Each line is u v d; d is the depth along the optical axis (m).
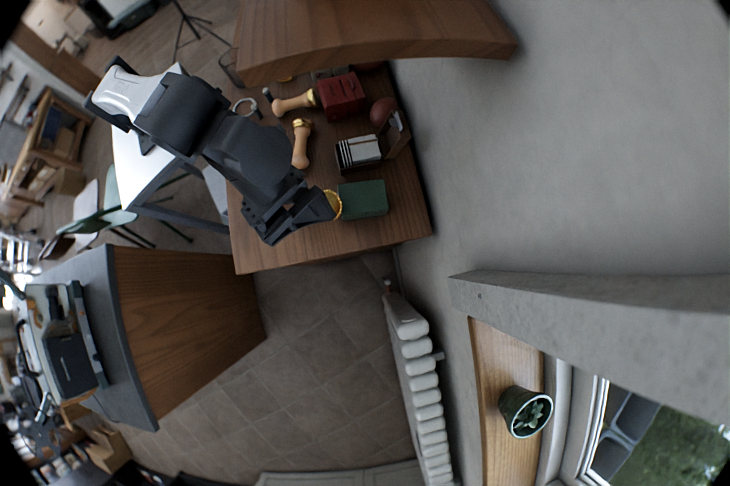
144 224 1.267
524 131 0.189
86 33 1.516
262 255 0.487
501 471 0.306
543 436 0.315
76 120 1.157
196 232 1.282
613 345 0.082
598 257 0.135
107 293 0.359
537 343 0.155
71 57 0.669
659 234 0.080
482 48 0.143
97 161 1.288
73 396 0.187
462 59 0.246
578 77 0.110
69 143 1.071
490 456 0.311
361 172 0.513
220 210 0.985
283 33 0.128
